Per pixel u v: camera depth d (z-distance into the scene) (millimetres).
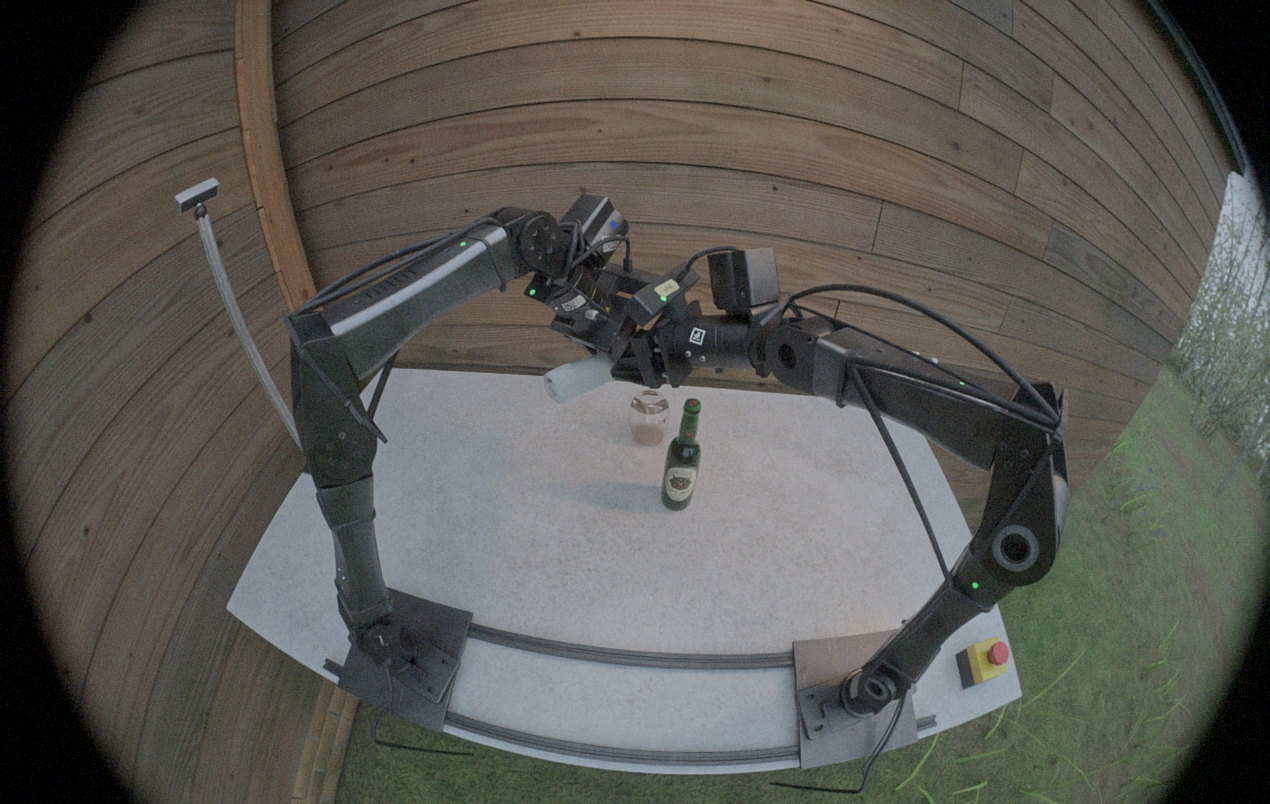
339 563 301
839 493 701
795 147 612
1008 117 443
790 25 451
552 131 624
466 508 647
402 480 680
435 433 785
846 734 349
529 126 616
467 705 392
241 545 530
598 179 689
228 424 522
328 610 449
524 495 680
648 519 656
